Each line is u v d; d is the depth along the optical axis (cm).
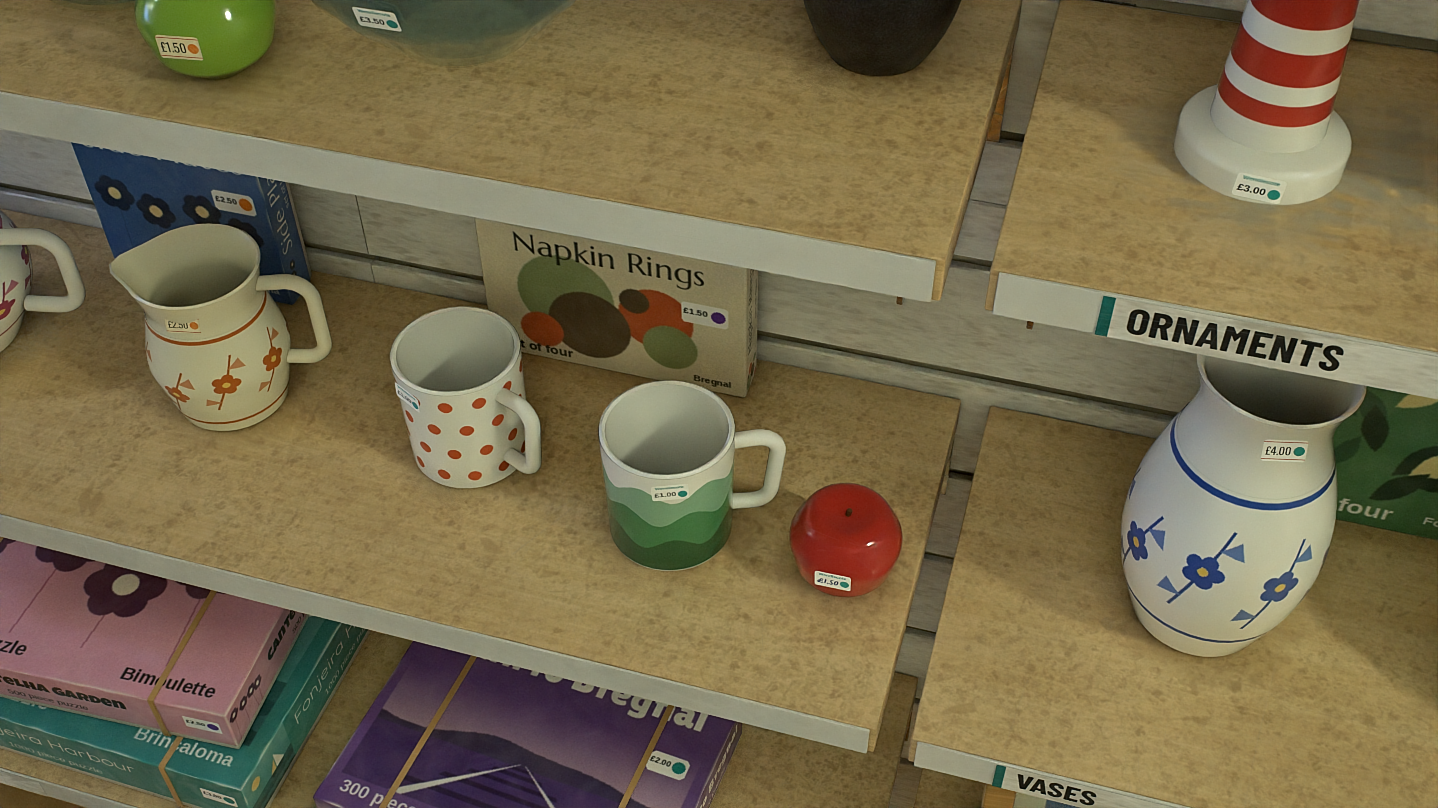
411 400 95.0
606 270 101.4
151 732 119.8
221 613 121.6
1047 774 85.5
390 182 73.5
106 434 104.1
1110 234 68.6
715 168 72.2
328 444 103.4
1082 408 103.9
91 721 120.5
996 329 101.2
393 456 102.6
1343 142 70.6
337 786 117.5
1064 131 74.2
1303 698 88.9
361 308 113.1
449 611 93.5
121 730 119.9
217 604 122.2
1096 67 78.1
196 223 109.9
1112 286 66.1
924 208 70.0
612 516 94.6
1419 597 94.0
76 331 111.4
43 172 117.6
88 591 123.2
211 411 101.5
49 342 110.6
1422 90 76.6
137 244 113.4
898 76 77.6
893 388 107.0
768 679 90.0
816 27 76.2
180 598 122.7
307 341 110.6
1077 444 103.2
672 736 120.6
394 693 123.5
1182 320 65.7
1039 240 68.4
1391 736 87.0
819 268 69.6
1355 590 94.4
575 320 105.6
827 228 69.0
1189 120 71.9
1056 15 81.7
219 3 73.7
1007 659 90.9
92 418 105.2
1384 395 90.3
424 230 110.1
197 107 75.9
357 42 80.0
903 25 73.5
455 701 122.9
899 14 72.9
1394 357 63.8
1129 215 69.6
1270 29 66.3
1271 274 66.7
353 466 102.0
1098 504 99.4
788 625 92.7
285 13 82.1
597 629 92.5
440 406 94.4
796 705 88.7
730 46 79.6
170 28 73.7
